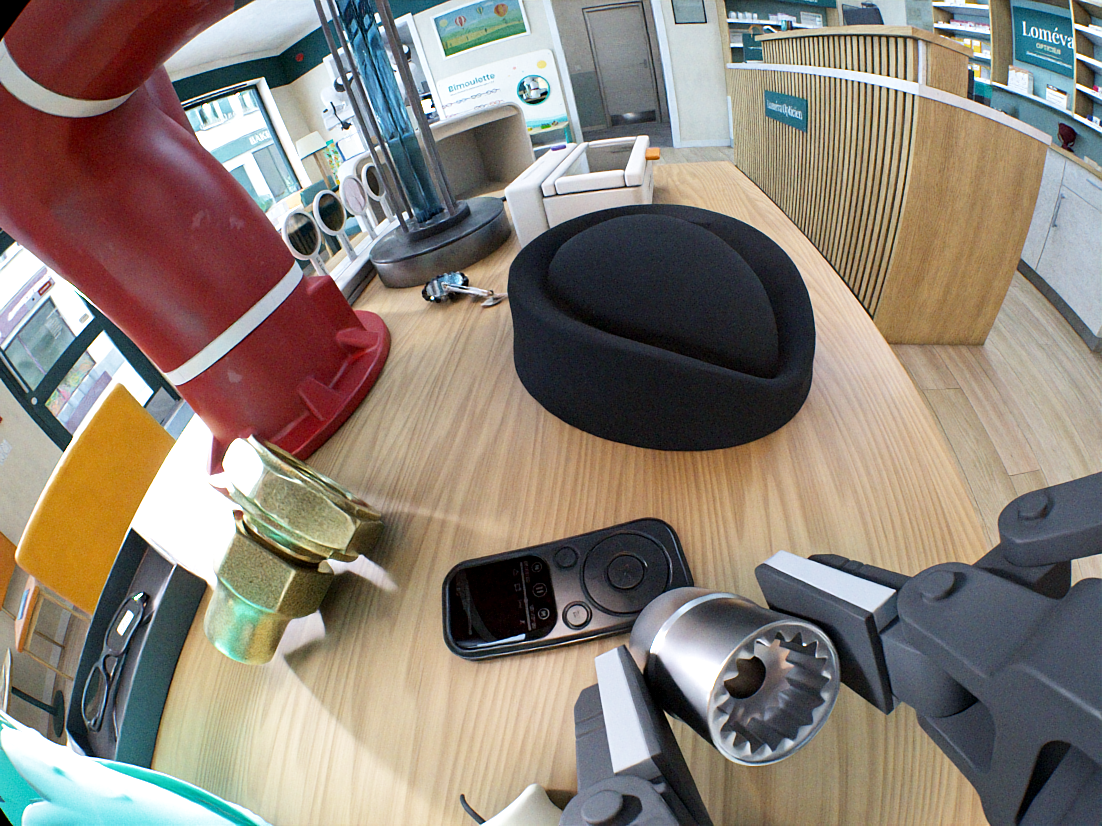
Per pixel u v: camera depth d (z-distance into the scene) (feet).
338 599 0.515
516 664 0.418
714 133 10.808
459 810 0.302
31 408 3.148
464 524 0.566
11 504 2.366
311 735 0.371
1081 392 2.336
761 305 0.542
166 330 0.514
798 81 3.694
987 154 1.742
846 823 0.202
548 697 0.386
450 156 3.889
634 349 0.508
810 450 0.519
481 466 0.633
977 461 2.534
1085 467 1.853
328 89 4.589
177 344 0.544
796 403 0.555
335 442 0.760
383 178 1.026
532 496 0.575
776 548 0.442
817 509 0.459
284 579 0.403
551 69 9.670
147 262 0.424
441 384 0.802
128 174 0.313
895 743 0.242
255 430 0.727
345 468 0.700
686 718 0.175
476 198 1.386
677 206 0.781
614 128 16.687
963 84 1.375
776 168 5.638
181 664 0.448
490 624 0.433
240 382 0.665
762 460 0.529
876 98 2.279
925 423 0.488
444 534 0.561
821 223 4.497
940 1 2.623
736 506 0.494
